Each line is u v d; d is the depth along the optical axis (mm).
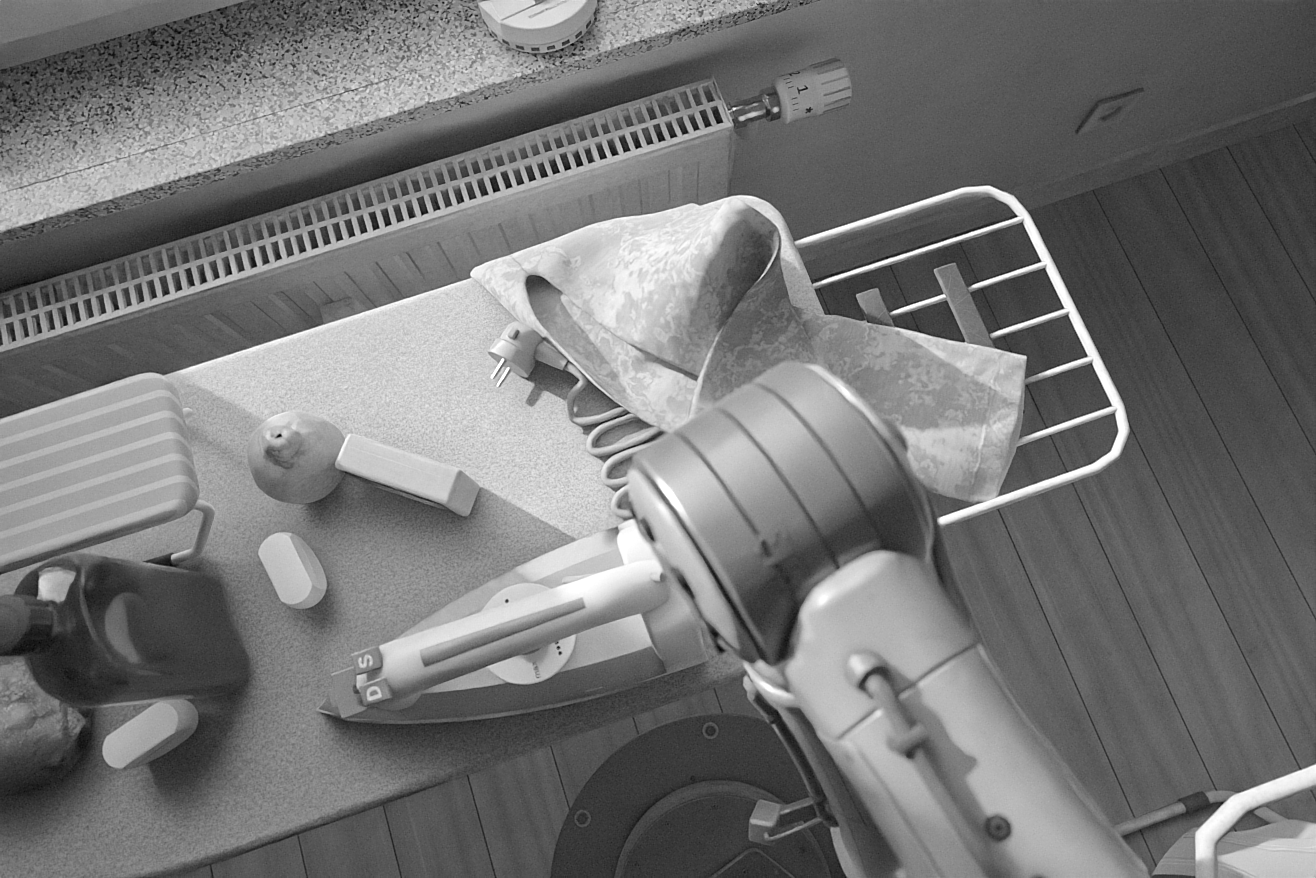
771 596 283
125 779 636
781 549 282
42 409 602
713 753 1422
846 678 280
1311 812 1434
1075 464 1580
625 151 970
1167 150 1647
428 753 638
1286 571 1529
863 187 1391
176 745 633
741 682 1494
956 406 700
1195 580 1527
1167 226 1693
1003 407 698
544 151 893
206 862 624
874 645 282
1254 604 1516
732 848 1300
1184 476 1573
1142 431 1594
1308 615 1511
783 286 672
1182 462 1579
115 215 877
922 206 751
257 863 1433
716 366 675
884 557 288
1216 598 1519
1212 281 1664
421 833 1441
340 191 884
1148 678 1488
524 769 1464
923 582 292
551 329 709
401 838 1440
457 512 658
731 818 1311
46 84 826
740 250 647
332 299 956
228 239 873
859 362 705
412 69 826
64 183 800
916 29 1031
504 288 706
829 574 288
